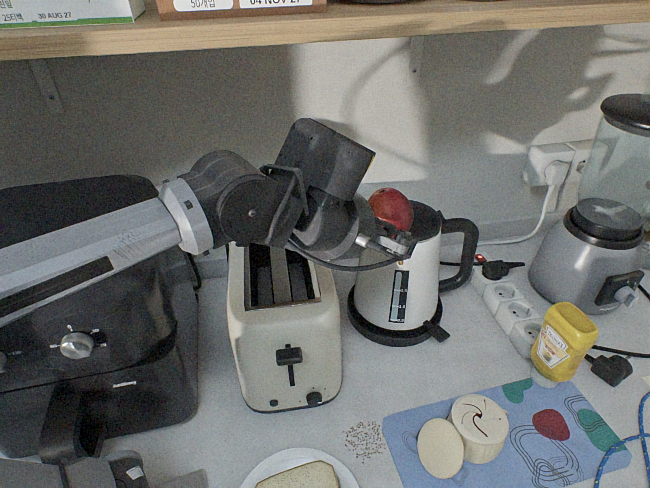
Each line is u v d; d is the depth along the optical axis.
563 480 0.556
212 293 0.853
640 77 0.812
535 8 0.459
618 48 0.766
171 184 0.286
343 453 0.591
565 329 0.586
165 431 0.621
